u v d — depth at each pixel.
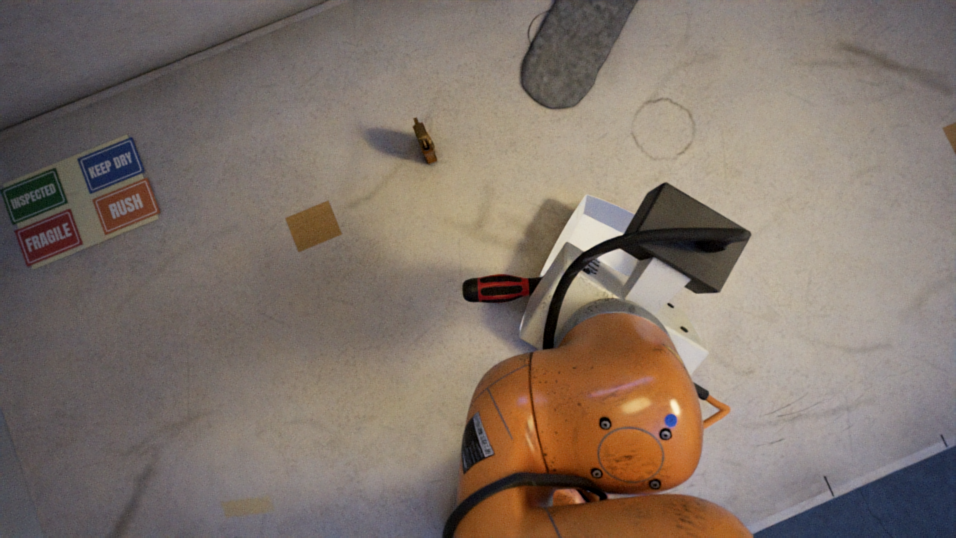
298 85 0.635
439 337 0.611
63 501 0.598
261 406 0.605
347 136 0.630
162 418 0.605
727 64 0.635
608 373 0.232
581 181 0.625
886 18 0.639
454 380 0.607
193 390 0.607
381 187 0.625
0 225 0.623
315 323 0.613
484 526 0.197
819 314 0.611
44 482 0.600
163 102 0.634
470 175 0.626
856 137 0.628
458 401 0.605
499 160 0.627
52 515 0.597
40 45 0.548
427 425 0.603
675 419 0.220
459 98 0.633
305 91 0.635
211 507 0.597
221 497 0.598
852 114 0.630
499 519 0.197
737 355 0.608
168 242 0.621
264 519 0.596
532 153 0.628
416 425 0.603
